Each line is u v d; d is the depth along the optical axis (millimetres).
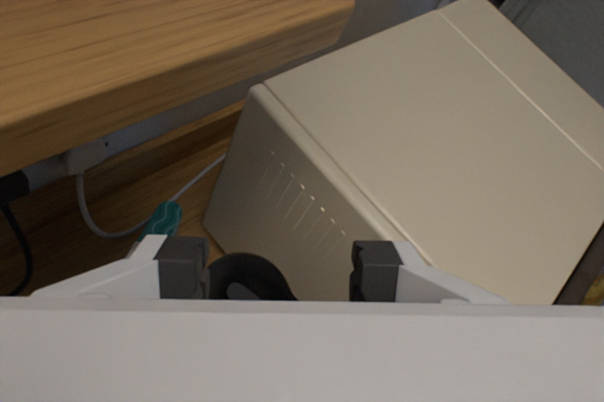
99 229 530
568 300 440
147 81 139
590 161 576
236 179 513
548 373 59
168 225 571
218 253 625
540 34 1795
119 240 585
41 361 56
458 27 624
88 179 549
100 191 587
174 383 54
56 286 88
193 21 154
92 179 554
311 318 68
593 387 57
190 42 149
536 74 637
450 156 483
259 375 56
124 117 144
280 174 456
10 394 51
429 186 449
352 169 424
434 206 438
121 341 60
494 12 684
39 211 529
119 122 144
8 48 123
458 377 57
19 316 64
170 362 57
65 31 133
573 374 59
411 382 56
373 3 765
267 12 170
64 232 566
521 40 671
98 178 562
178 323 65
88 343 60
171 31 148
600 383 58
